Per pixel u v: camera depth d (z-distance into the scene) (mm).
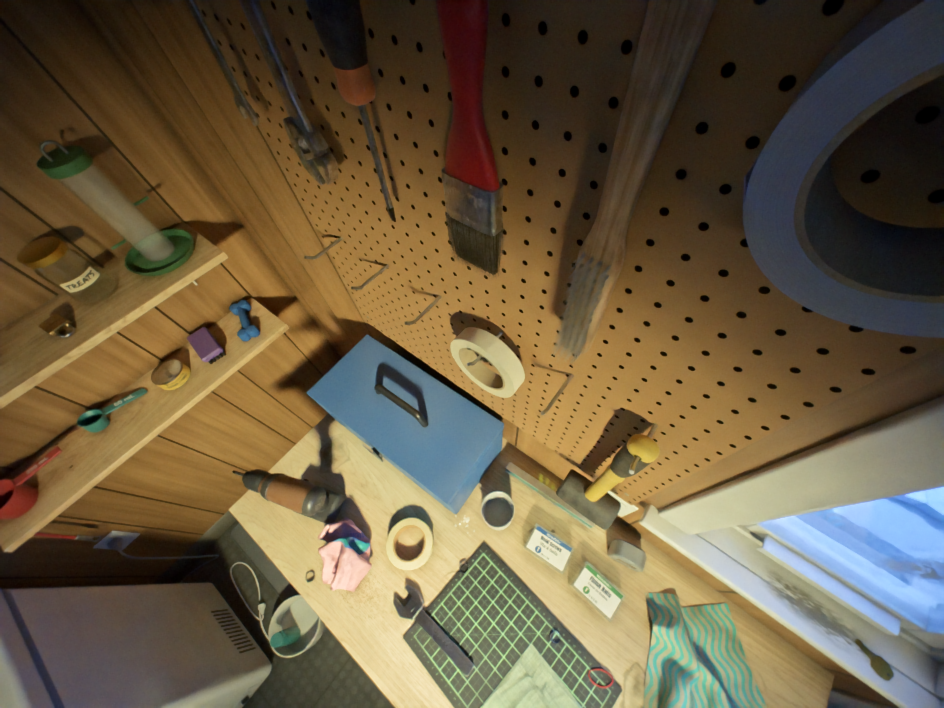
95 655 928
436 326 618
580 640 717
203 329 1088
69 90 693
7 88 638
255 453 1592
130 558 1246
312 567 803
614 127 215
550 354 447
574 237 293
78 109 713
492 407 743
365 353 882
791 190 135
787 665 684
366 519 849
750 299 238
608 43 188
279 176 636
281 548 825
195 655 1160
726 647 698
